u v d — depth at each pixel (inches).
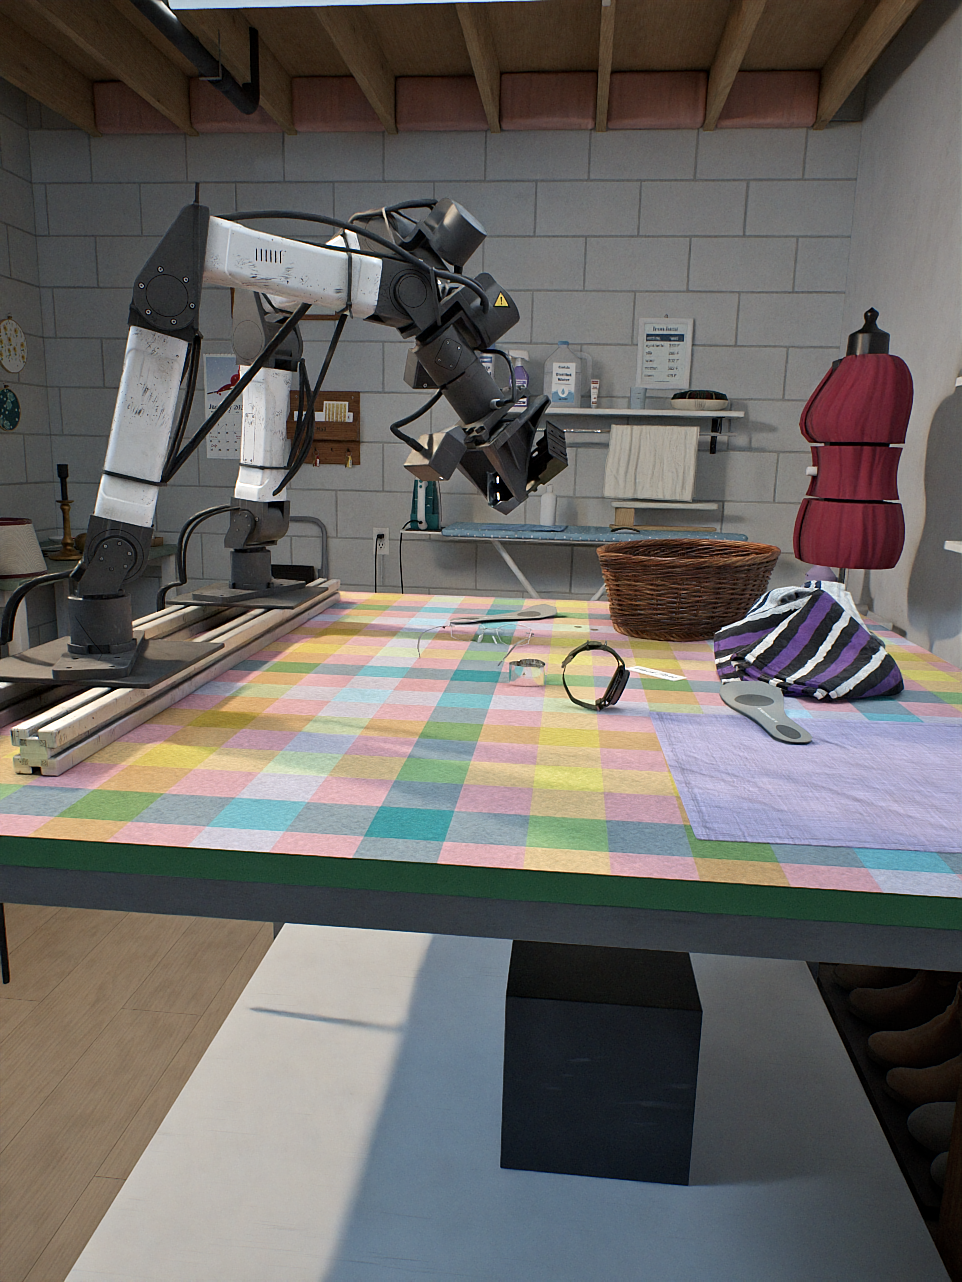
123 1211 45.66
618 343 144.49
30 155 148.00
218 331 150.59
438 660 48.12
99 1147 61.79
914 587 105.76
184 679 40.29
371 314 39.33
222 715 37.35
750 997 65.10
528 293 144.35
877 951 24.13
